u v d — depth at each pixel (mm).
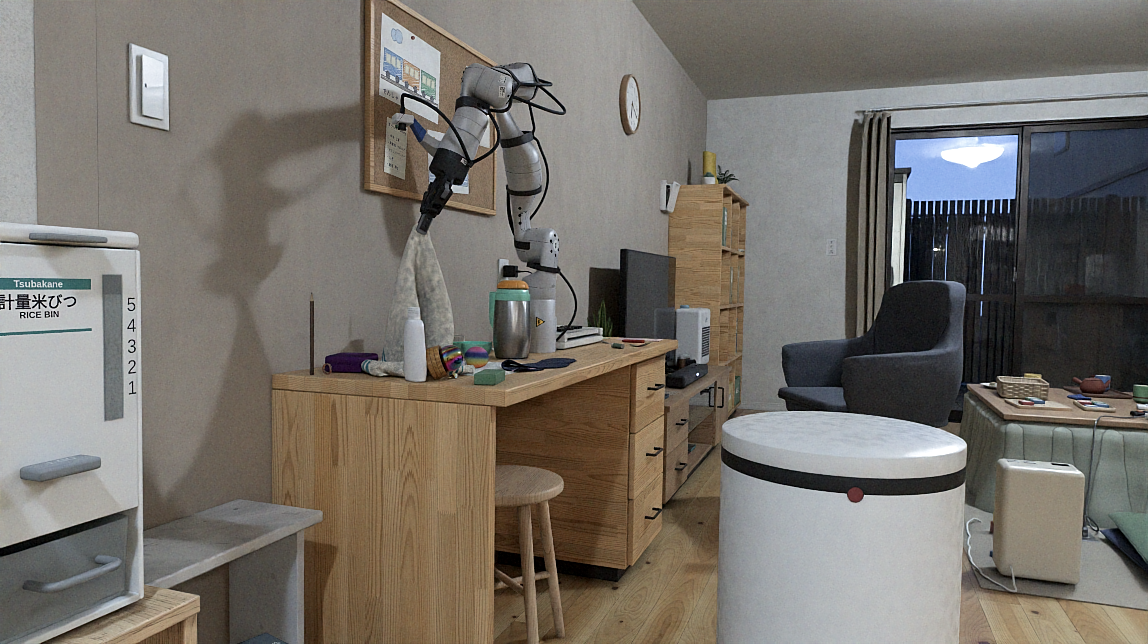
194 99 1295
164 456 1261
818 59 4657
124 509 780
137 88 1186
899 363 2480
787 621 1036
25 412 682
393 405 1393
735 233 5219
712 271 4567
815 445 1027
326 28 1610
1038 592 2299
